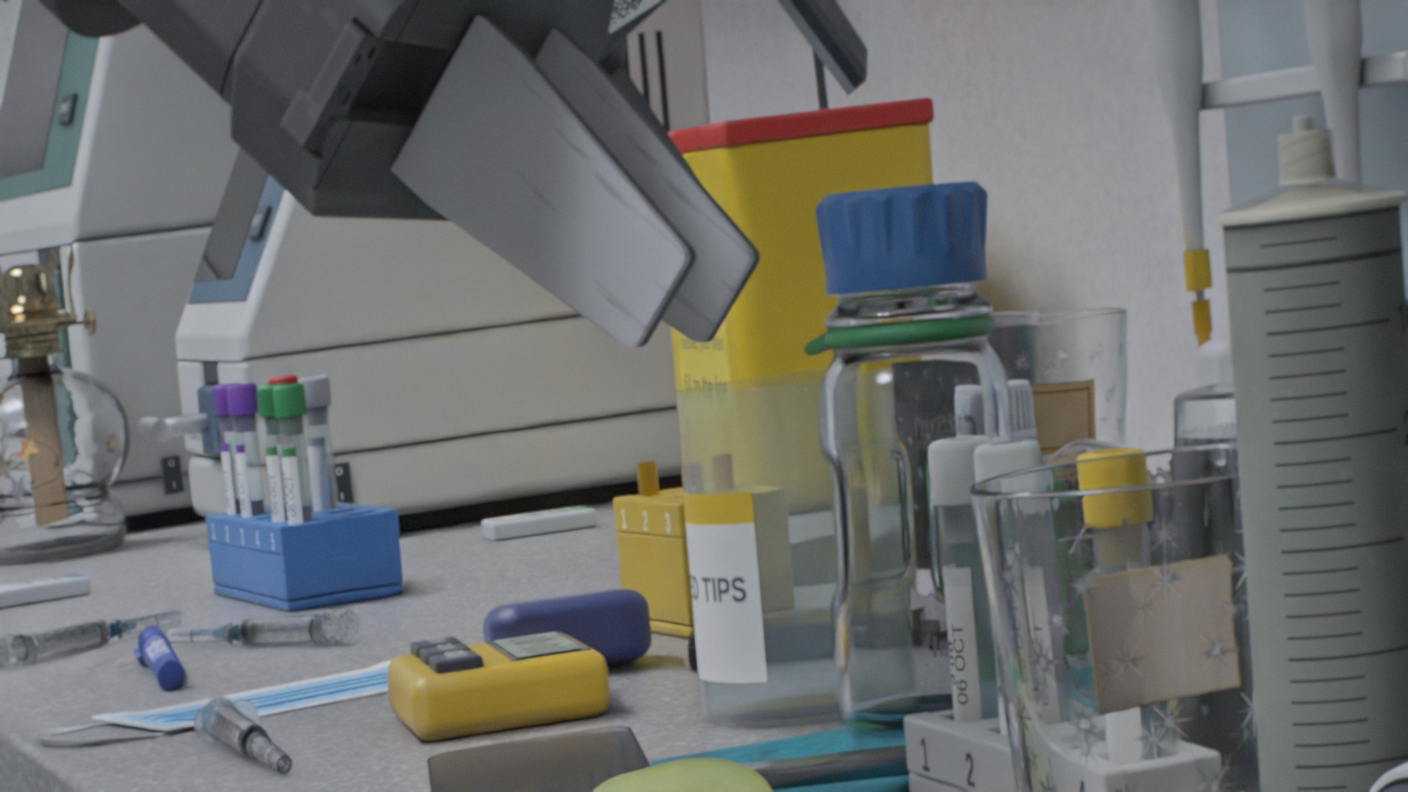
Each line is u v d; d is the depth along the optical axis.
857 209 1.069
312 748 1.224
